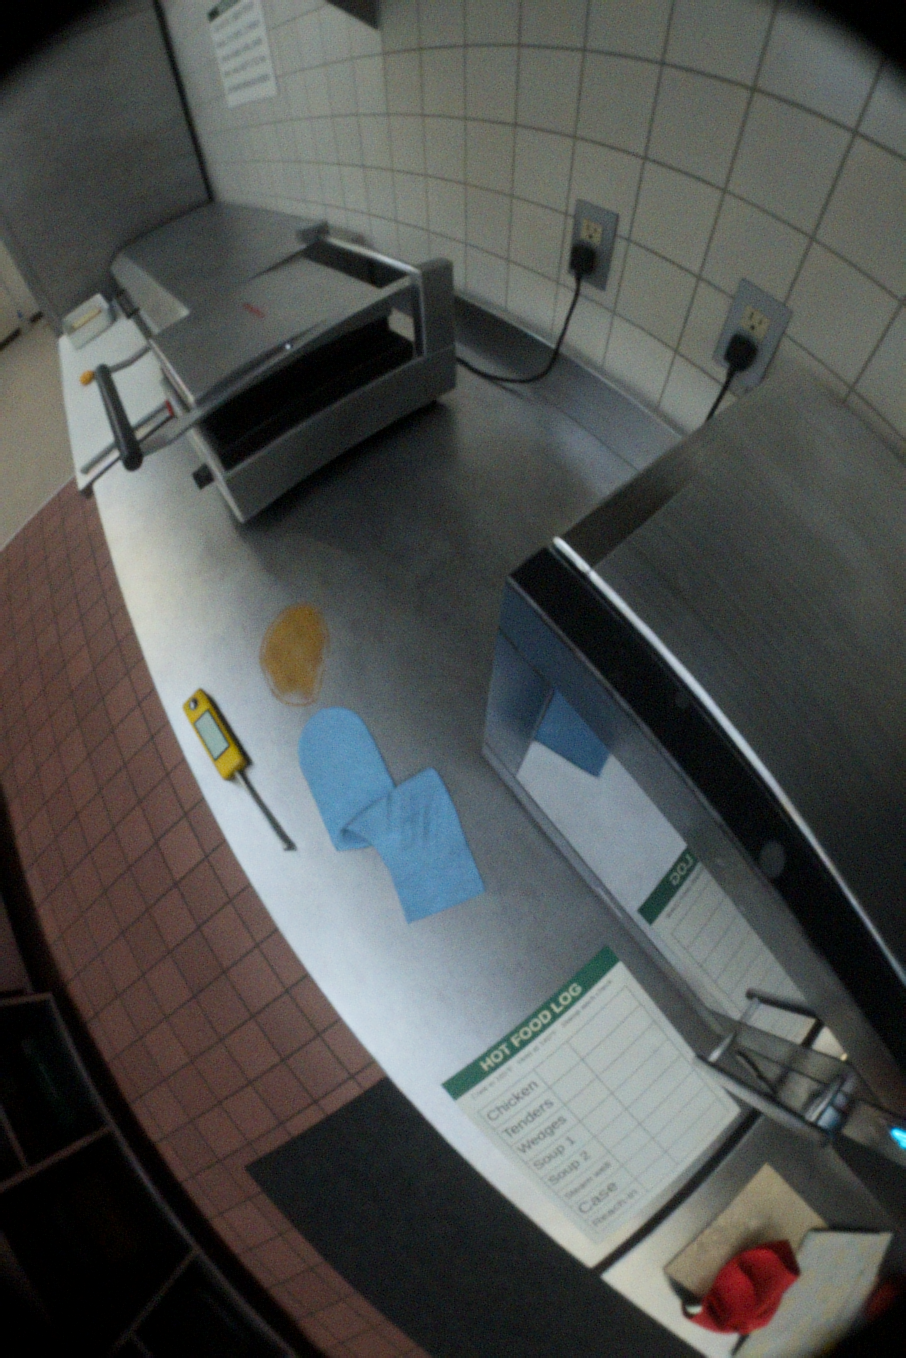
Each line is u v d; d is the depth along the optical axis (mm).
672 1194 296
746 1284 206
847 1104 172
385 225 698
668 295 428
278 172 773
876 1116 143
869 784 166
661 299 440
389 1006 394
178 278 720
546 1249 808
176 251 824
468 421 664
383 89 430
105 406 441
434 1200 893
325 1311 700
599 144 331
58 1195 665
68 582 1691
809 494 232
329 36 377
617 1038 375
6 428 2369
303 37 398
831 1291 190
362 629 537
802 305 304
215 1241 779
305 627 539
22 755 1388
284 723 498
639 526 216
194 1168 887
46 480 2006
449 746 488
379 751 485
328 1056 1079
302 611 546
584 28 220
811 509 227
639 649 194
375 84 428
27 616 1636
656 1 161
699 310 410
